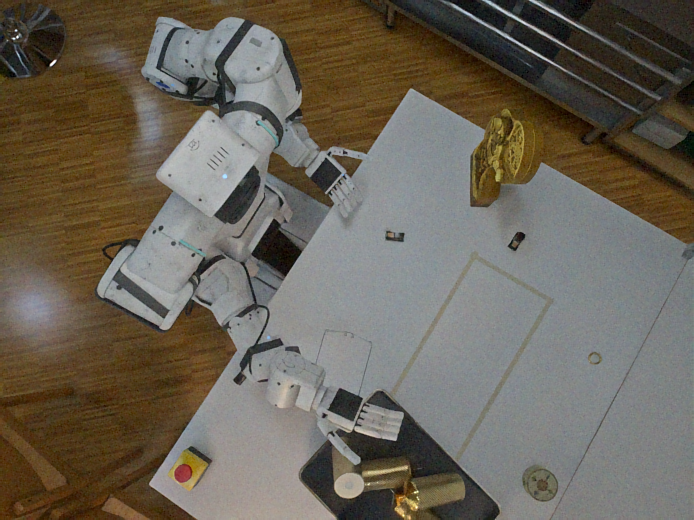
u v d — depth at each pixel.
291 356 0.966
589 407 1.136
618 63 1.623
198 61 0.842
